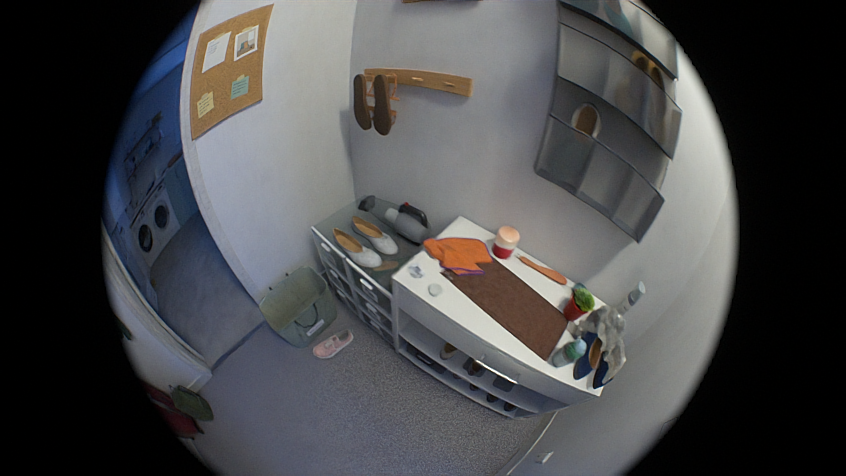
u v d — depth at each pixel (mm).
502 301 598
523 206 681
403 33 558
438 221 970
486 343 522
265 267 962
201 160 445
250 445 322
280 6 262
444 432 788
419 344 883
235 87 409
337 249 916
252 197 754
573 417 513
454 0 369
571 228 595
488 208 777
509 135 589
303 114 768
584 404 528
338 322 1243
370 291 885
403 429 796
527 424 764
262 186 777
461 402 935
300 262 1170
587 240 569
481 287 630
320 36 558
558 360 425
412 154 867
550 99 442
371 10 527
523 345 501
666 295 324
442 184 854
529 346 493
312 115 808
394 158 939
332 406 842
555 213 614
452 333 603
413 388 995
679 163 173
